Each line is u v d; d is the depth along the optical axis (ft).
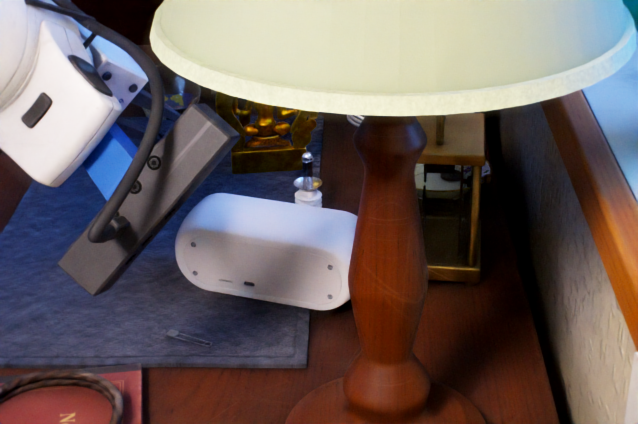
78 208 3.295
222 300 2.821
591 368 2.379
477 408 2.425
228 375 2.553
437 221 3.081
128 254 2.032
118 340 2.668
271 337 2.668
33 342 2.667
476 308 2.786
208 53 1.625
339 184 3.432
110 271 2.040
